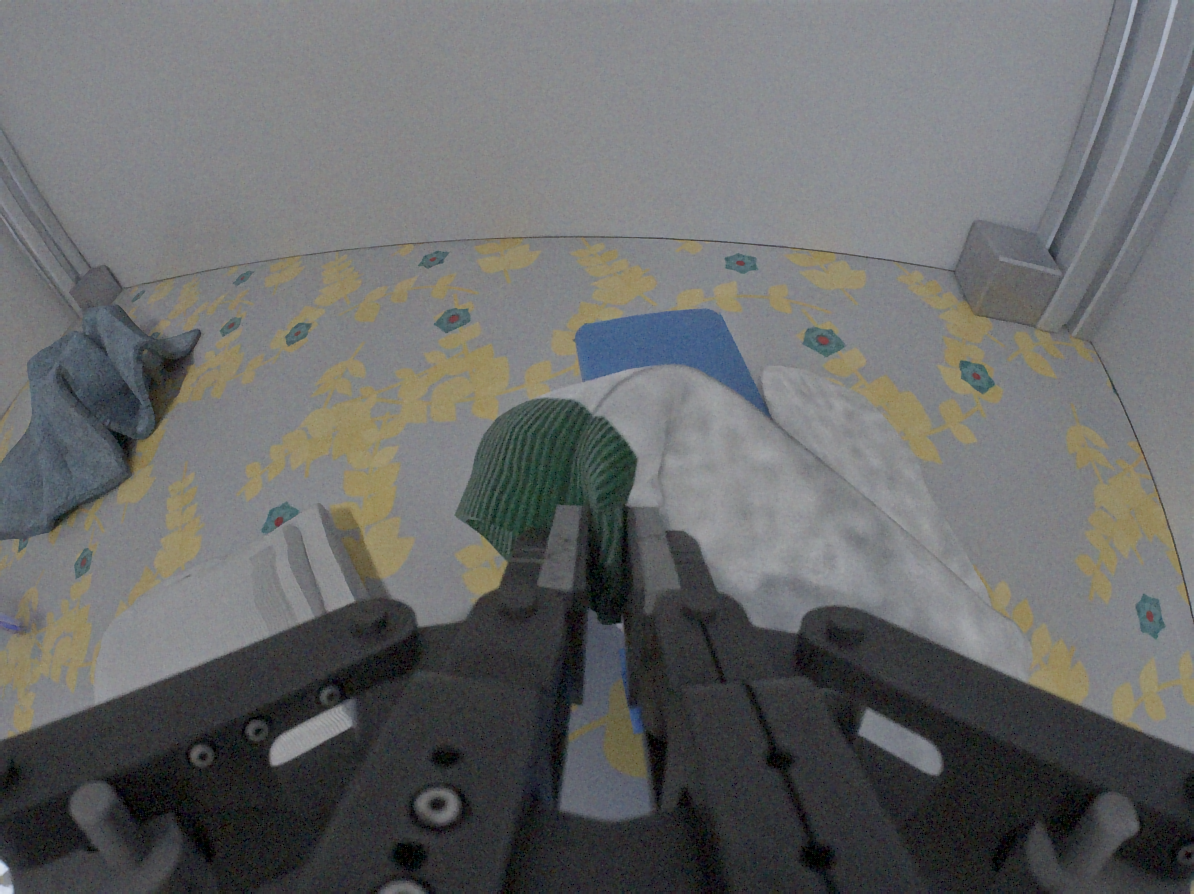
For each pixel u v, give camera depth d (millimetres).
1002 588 134
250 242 302
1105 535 136
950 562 136
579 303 234
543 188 246
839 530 117
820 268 235
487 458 122
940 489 158
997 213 193
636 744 126
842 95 174
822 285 227
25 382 306
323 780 52
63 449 190
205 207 277
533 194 250
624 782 120
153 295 331
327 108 215
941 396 182
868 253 236
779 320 214
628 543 89
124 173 249
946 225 209
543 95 203
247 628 125
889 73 159
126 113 207
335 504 182
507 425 123
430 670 57
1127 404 163
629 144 218
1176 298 125
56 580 172
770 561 116
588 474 105
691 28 166
